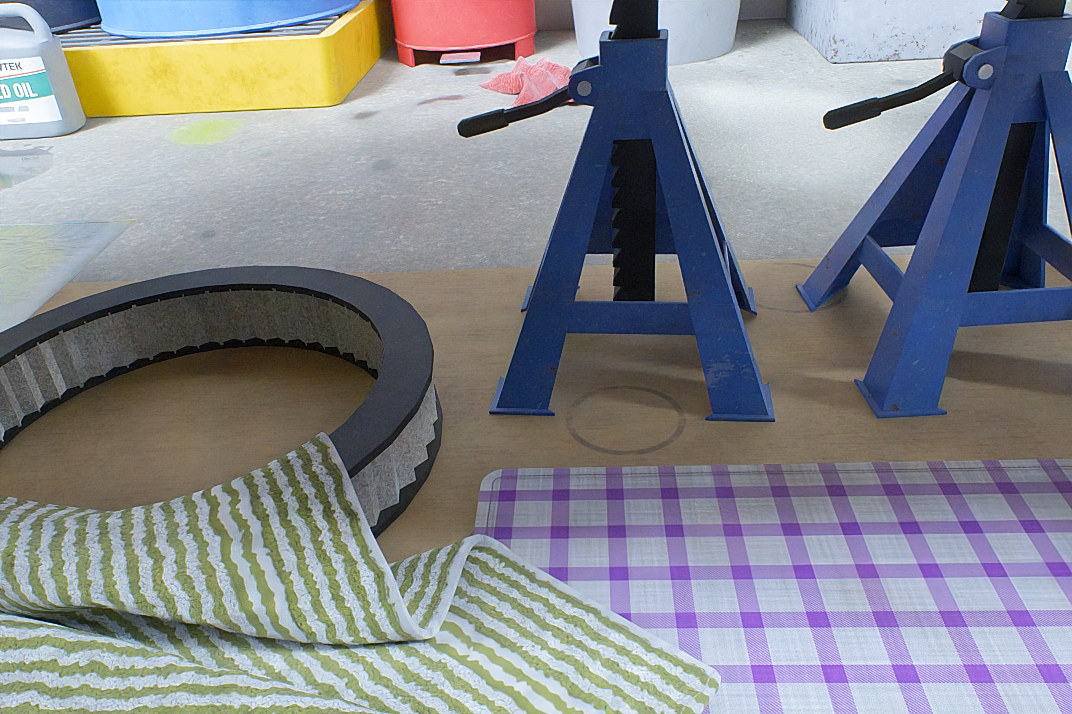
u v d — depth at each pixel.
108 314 0.650
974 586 0.439
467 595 0.448
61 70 1.759
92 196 1.456
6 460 0.586
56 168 1.601
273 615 0.408
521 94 1.753
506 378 0.595
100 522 0.431
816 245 1.128
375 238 1.233
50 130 1.767
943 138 0.607
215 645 0.433
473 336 0.693
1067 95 0.536
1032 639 0.409
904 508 0.490
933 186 0.643
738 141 1.506
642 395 0.608
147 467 0.570
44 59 1.711
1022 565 0.449
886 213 0.661
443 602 0.437
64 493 0.551
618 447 0.559
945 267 0.554
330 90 1.839
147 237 1.286
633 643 0.416
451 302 0.745
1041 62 0.531
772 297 0.719
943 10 1.847
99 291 0.805
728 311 0.566
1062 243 0.620
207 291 0.673
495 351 0.671
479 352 0.671
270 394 0.637
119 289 0.675
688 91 1.800
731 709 0.387
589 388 0.619
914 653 0.406
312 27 1.847
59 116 1.762
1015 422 0.557
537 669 0.406
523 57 2.140
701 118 1.633
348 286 0.655
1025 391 0.585
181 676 0.396
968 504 0.490
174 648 0.431
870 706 0.384
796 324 0.679
